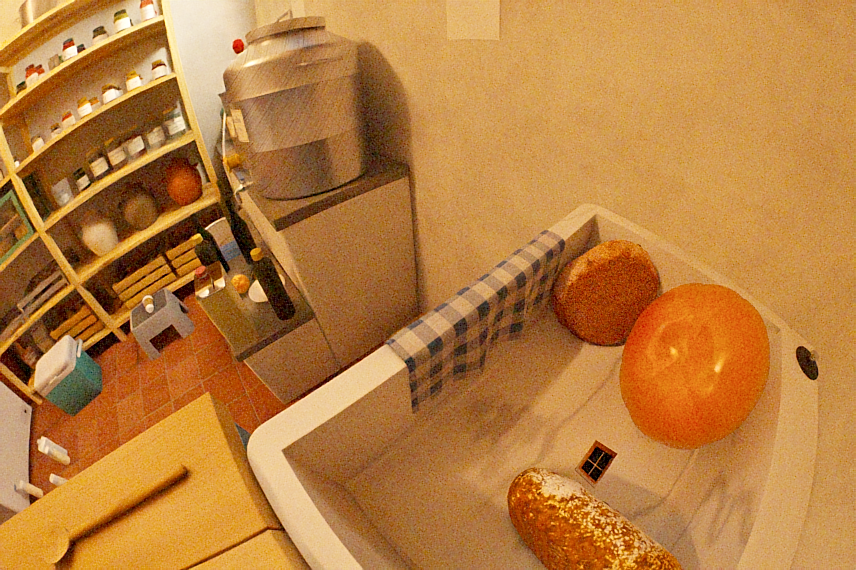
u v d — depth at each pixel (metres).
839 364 0.132
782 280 0.258
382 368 0.291
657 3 0.226
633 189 0.443
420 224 1.053
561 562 0.195
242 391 1.152
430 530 0.314
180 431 0.211
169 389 1.128
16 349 0.822
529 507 0.243
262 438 0.234
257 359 0.902
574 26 0.353
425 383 0.344
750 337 0.208
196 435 0.211
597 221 0.499
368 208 0.909
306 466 0.267
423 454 0.399
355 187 0.837
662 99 0.319
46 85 0.460
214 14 1.054
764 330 0.207
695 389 0.238
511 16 0.421
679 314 0.296
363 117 0.791
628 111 0.377
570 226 0.460
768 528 0.087
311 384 1.157
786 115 0.162
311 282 0.908
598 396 0.440
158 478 0.163
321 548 0.165
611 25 0.306
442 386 0.384
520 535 0.279
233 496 0.175
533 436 0.406
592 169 0.490
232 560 0.134
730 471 0.204
